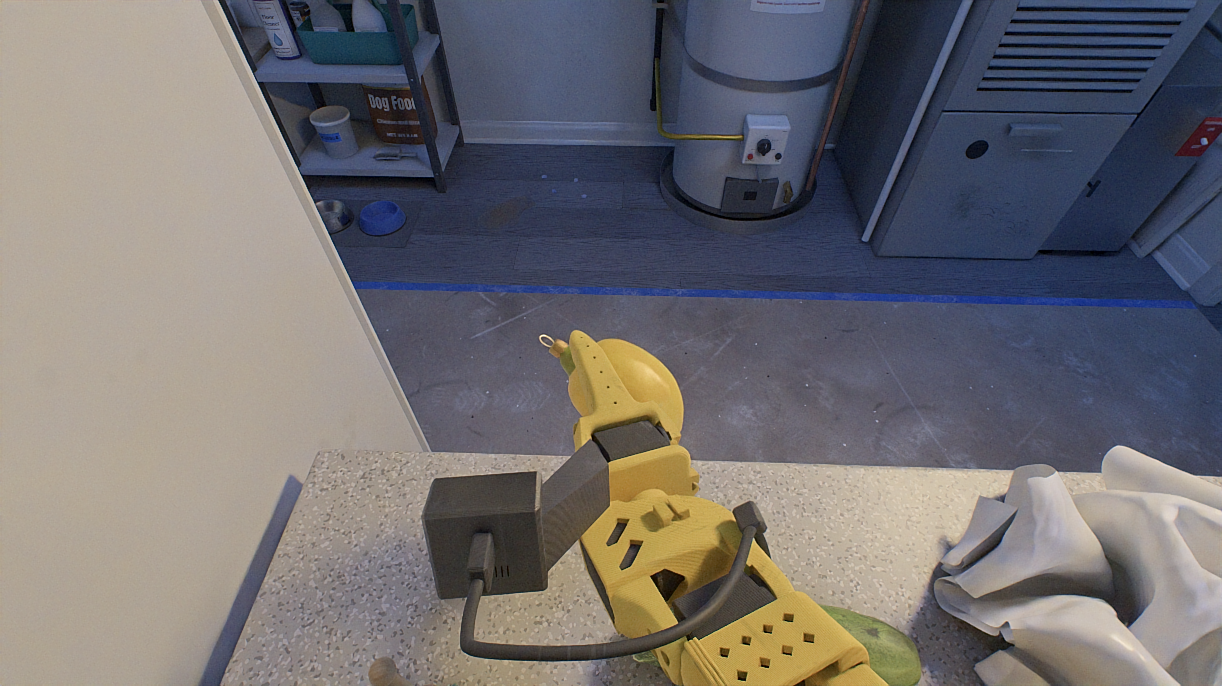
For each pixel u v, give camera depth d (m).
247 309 0.412
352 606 0.380
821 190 2.256
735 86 1.736
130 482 0.317
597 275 1.939
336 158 2.236
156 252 0.331
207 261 0.371
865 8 1.595
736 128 1.833
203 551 0.375
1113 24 1.402
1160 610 0.303
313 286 0.499
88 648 0.295
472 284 1.911
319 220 0.505
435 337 1.758
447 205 2.201
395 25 1.785
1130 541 0.343
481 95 2.356
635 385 0.313
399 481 0.439
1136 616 0.349
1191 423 1.546
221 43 0.379
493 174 2.337
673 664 0.193
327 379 0.526
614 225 2.116
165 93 0.334
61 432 0.278
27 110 0.258
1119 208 1.834
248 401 0.416
